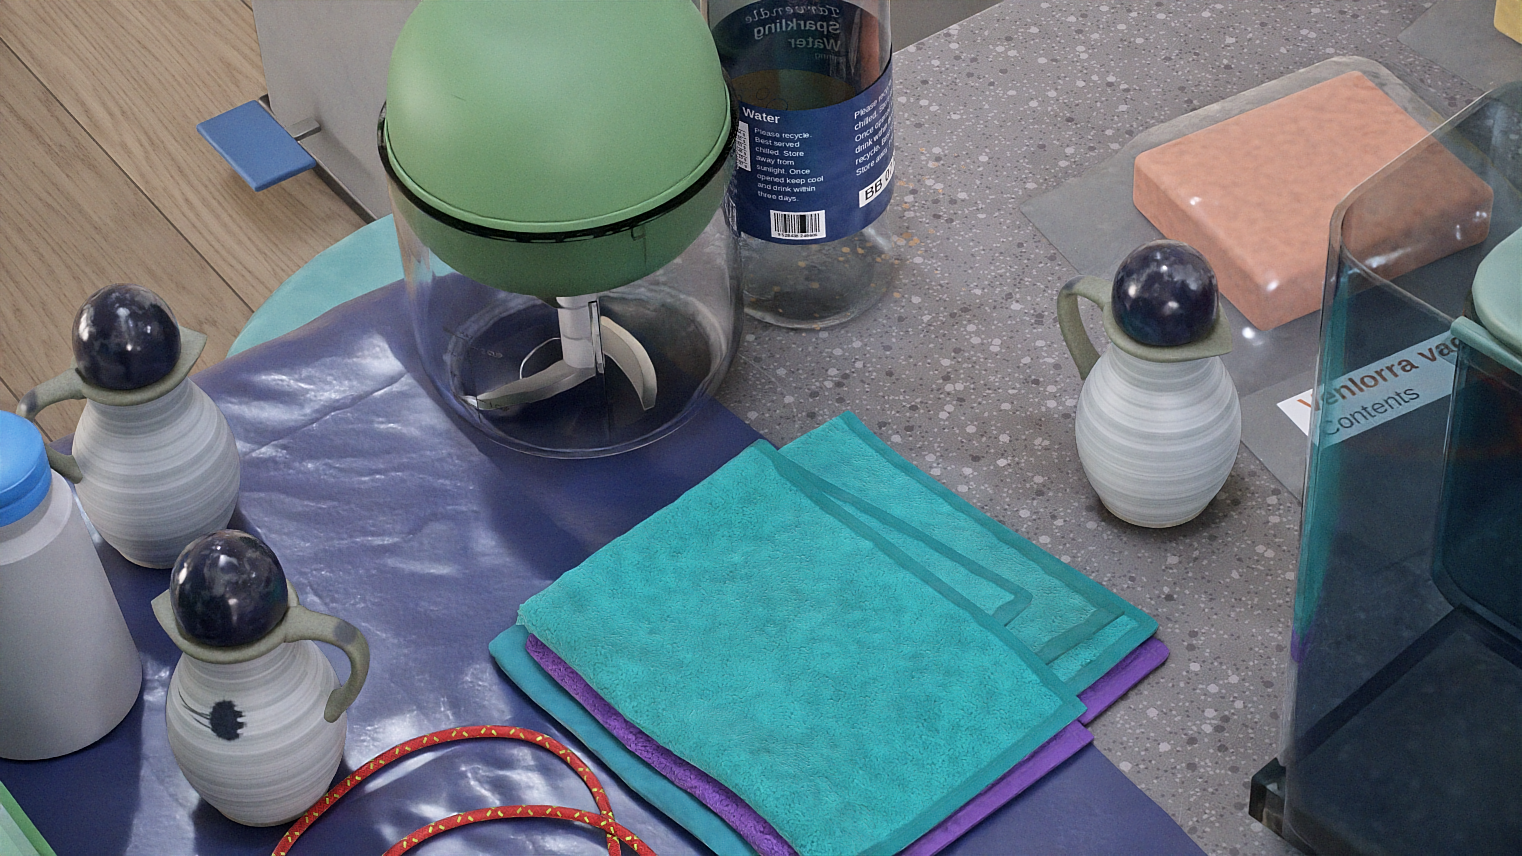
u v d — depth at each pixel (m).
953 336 1.168
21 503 0.985
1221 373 1.067
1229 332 1.049
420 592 1.088
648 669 1.025
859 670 1.028
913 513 1.090
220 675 0.973
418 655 1.066
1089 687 1.042
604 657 1.024
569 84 1.028
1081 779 1.018
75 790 1.032
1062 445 1.126
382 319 1.180
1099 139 1.245
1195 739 1.028
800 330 1.174
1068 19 1.300
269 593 0.961
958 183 1.230
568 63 1.030
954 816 1.003
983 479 1.116
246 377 1.163
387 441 1.141
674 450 1.131
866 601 1.050
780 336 1.172
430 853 1.005
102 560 1.105
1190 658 1.053
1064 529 1.097
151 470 1.063
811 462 1.103
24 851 0.755
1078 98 1.263
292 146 2.601
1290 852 0.995
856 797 0.995
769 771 0.990
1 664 1.014
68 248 2.644
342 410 1.153
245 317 2.574
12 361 2.549
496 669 1.060
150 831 1.018
